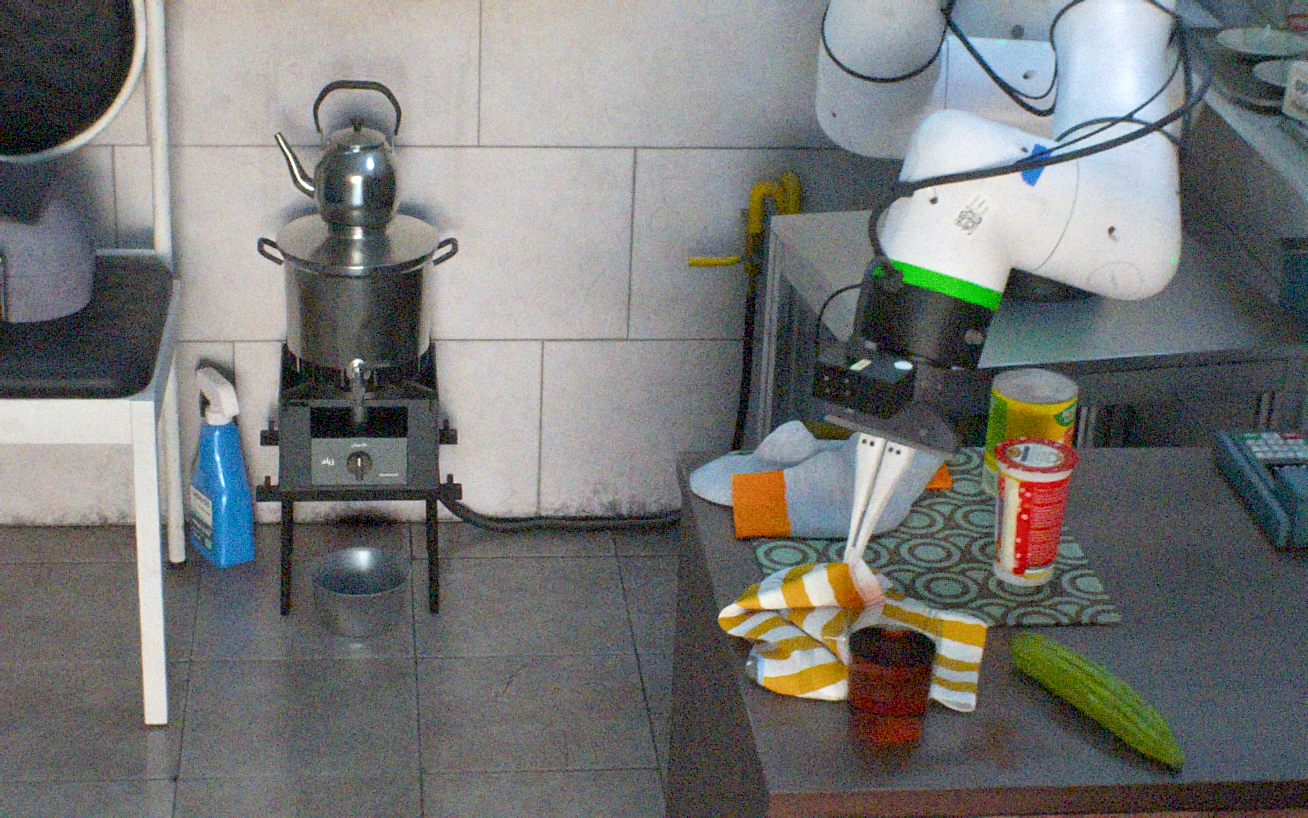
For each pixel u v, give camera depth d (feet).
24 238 10.128
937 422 6.506
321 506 12.234
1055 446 6.945
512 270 11.837
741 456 7.588
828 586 6.589
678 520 12.322
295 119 11.435
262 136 11.452
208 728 10.537
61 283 10.206
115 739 10.435
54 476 12.033
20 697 10.706
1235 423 10.896
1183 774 6.135
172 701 10.723
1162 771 6.144
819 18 11.488
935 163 6.443
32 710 10.615
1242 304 8.730
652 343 12.057
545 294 11.903
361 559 11.554
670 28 11.438
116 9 10.583
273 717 10.635
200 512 11.803
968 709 6.362
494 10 11.323
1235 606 6.926
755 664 6.433
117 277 10.698
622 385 12.131
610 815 10.062
